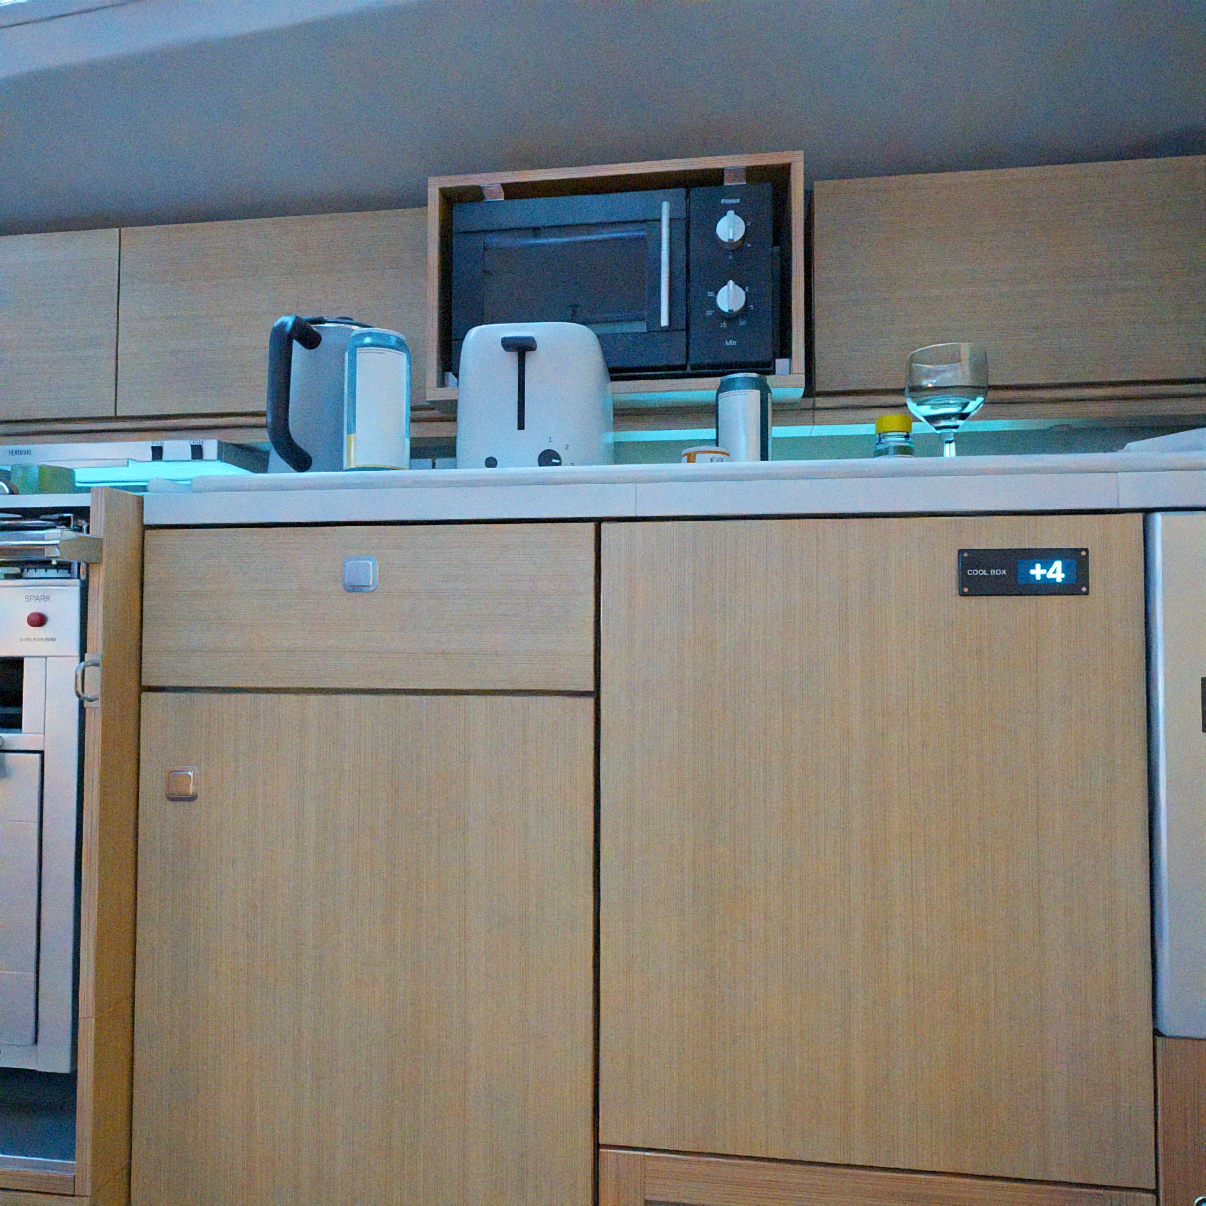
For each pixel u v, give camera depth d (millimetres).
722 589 813
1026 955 766
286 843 865
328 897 857
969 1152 767
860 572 797
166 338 1446
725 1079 798
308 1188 850
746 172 1253
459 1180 830
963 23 1130
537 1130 821
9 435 1485
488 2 1132
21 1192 838
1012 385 1266
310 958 857
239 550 882
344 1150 846
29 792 895
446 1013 837
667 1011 807
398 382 917
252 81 1255
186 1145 868
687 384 1236
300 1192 851
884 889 784
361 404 905
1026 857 769
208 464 1441
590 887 822
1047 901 766
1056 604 773
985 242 1274
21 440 1481
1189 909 737
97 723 840
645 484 824
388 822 851
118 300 1465
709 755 810
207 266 1441
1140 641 762
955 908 776
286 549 875
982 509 783
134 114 1316
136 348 1453
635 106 1264
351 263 1407
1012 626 777
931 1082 773
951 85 1211
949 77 1200
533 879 830
